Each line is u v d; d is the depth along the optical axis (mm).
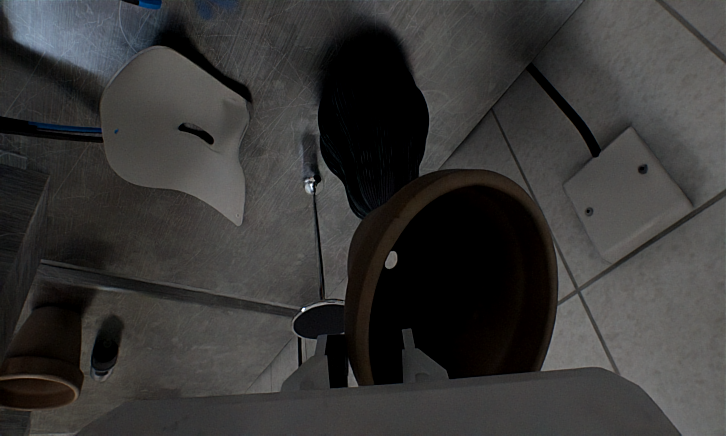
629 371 337
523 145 483
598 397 121
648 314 334
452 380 134
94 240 480
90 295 555
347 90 348
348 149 351
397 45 379
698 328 304
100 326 616
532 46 411
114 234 480
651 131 363
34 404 546
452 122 464
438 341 230
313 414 123
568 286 398
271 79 377
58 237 464
